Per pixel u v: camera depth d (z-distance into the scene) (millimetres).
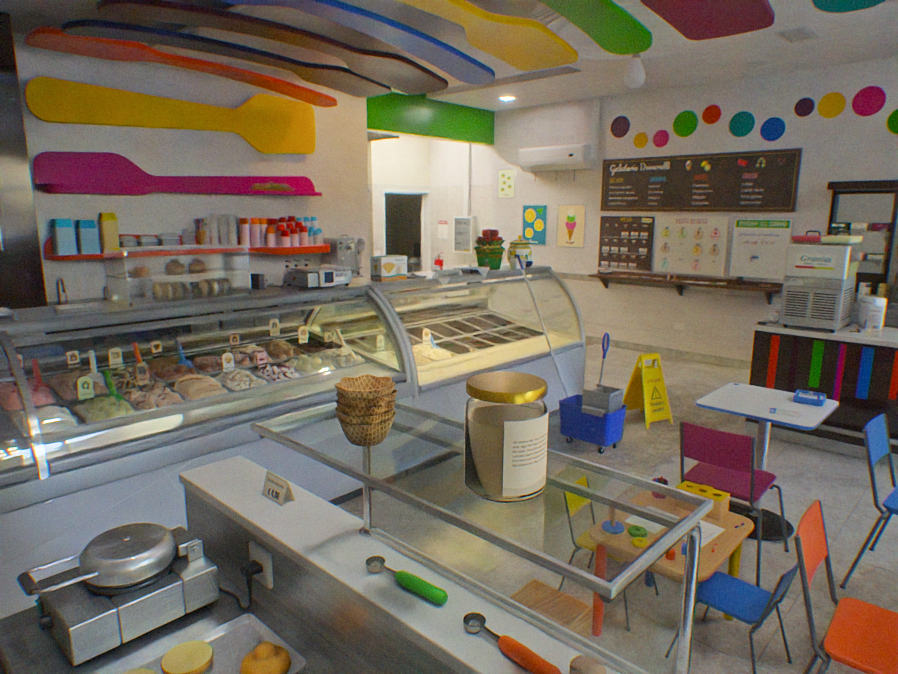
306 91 6129
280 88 6091
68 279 5413
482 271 5022
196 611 1395
